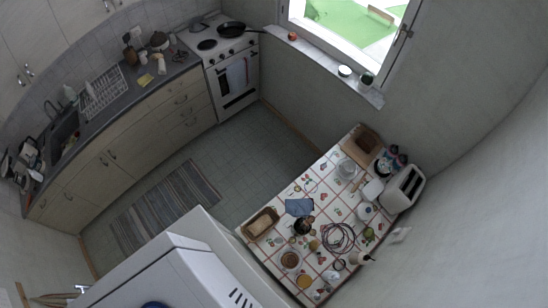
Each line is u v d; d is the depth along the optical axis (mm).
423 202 894
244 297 378
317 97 1551
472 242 325
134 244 1584
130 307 219
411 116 964
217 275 352
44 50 591
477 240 309
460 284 257
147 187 1851
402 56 825
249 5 1406
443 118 787
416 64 762
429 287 360
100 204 1537
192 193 1842
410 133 1031
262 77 1997
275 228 1024
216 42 1442
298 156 2032
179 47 1439
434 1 478
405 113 989
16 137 797
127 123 1283
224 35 1430
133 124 1335
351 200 1090
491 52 383
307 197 1099
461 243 373
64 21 596
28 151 845
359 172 1165
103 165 1325
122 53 1342
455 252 371
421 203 910
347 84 1105
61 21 577
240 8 1512
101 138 1170
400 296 444
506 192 284
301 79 1564
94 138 1098
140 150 1557
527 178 204
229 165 1979
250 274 492
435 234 557
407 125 1021
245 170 1960
